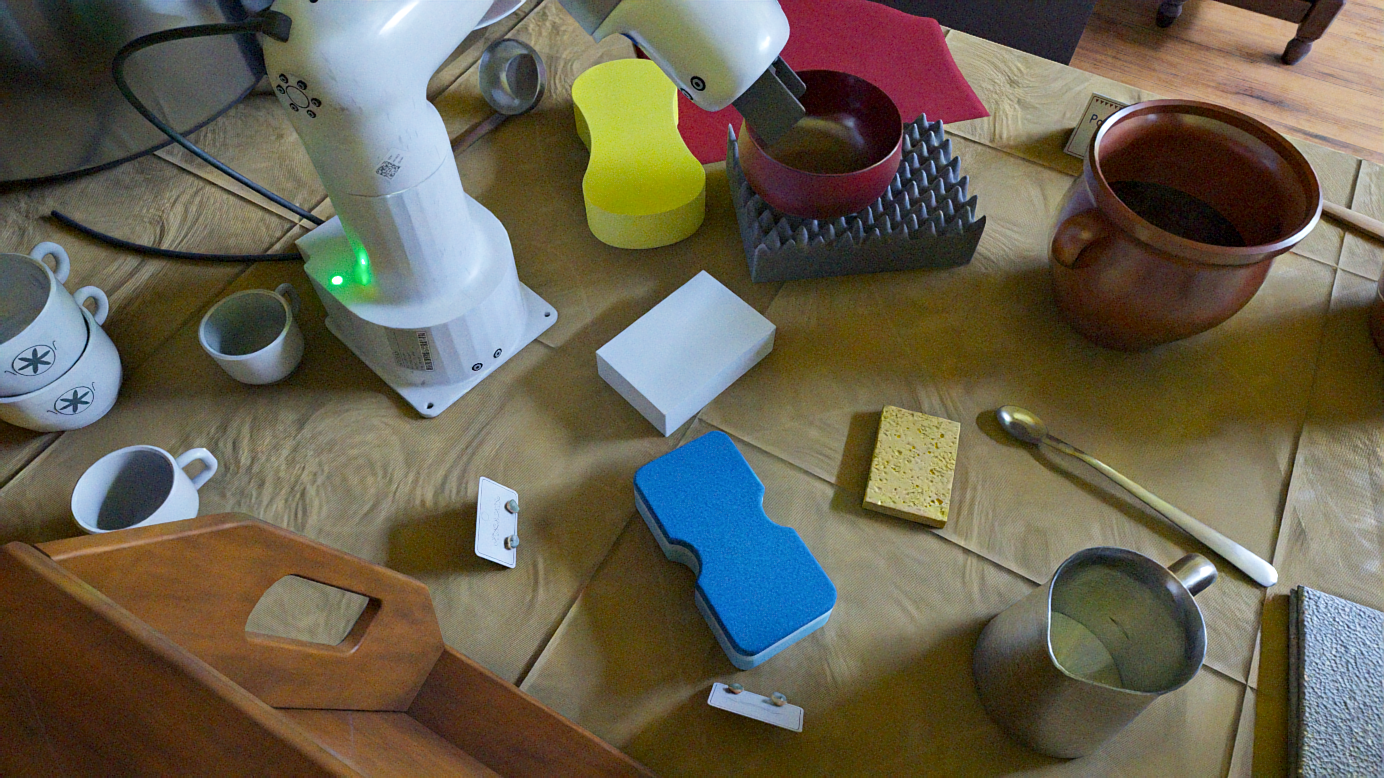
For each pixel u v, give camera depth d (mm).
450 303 602
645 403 623
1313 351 678
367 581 411
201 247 728
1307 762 506
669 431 630
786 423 640
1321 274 720
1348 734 515
